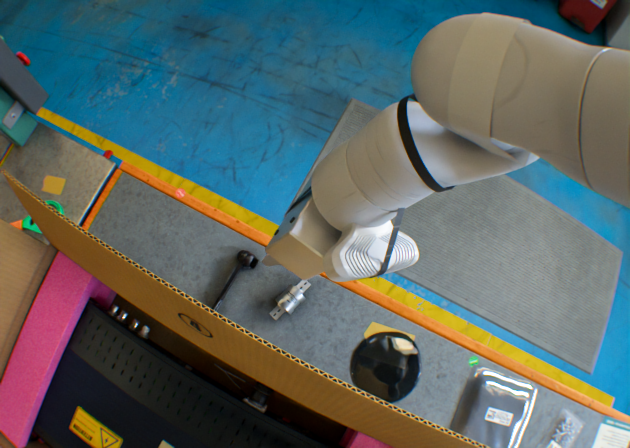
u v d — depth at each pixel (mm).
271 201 1518
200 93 1662
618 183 121
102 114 1663
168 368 482
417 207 1492
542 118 148
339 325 559
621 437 477
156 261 591
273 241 378
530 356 1327
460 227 1466
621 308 1347
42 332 472
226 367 544
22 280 453
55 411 465
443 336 550
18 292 452
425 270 1428
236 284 579
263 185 1536
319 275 581
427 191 280
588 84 122
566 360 1308
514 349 1338
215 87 1667
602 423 489
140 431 460
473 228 1463
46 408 466
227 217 606
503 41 162
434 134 266
